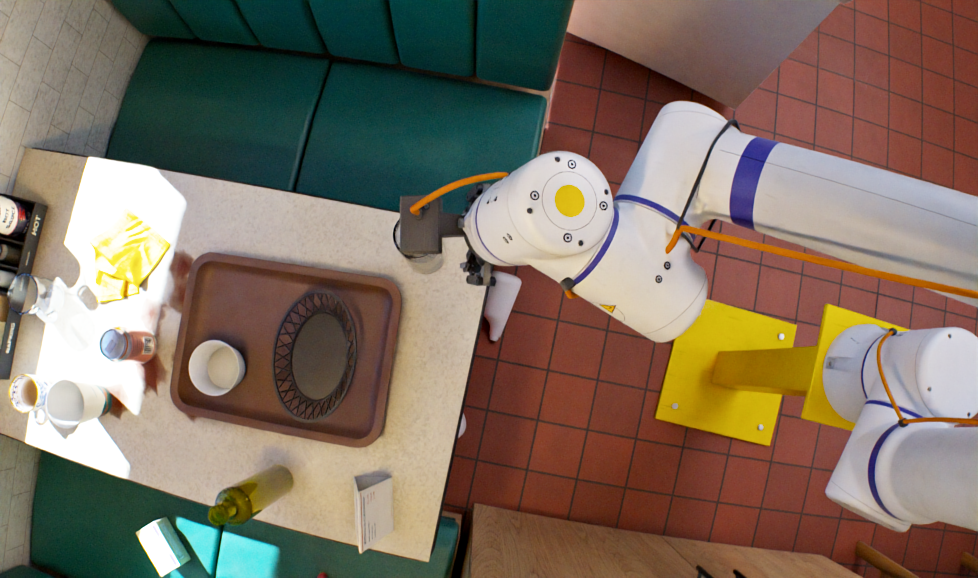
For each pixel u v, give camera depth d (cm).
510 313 187.2
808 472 181.6
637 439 183.2
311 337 111.2
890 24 197.8
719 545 169.7
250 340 111.4
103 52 135.5
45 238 113.9
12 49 105.5
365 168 144.2
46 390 106.9
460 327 111.8
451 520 141.9
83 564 135.1
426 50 133.8
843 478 89.7
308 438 107.7
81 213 114.4
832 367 110.9
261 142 145.0
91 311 112.3
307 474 109.2
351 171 144.2
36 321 112.2
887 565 161.9
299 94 146.5
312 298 112.2
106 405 107.9
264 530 135.7
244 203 114.3
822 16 127.3
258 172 144.5
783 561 158.4
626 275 62.2
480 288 112.5
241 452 109.6
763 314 186.8
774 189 57.2
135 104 146.3
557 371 185.4
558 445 183.1
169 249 113.5
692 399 183.1
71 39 122.4
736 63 163.1
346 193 143.8
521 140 144.7
